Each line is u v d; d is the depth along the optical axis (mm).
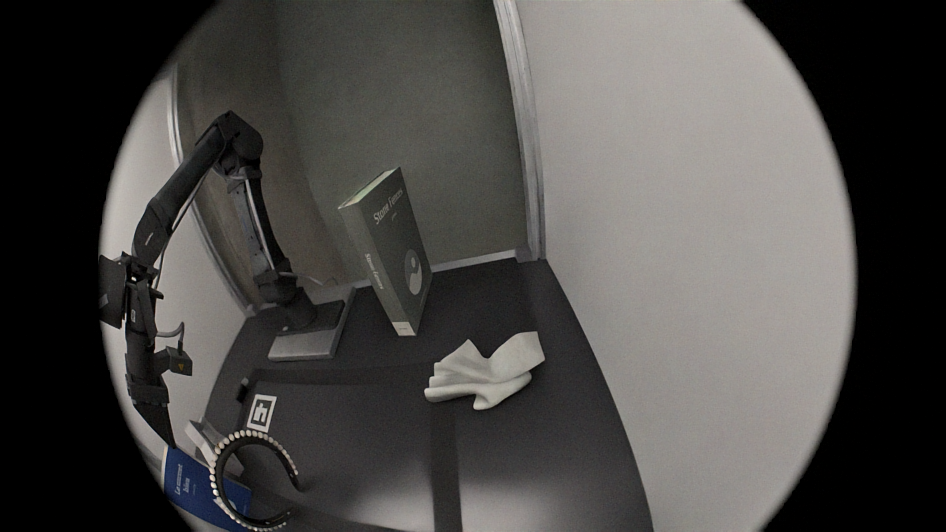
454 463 239
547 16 170
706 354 109
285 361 392
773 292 53
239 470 176
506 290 462
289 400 319
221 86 354
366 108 1048
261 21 355
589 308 325
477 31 862
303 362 388
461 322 419
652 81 99
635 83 116
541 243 494
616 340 252
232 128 196
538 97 312
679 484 105
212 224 499
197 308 336
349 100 996
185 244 301
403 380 344
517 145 1295
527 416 276
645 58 91
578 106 213
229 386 334
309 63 781
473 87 1071
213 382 332
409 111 1106
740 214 71
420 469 235
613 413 249
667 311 155
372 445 262
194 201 311
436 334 407
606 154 197
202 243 367
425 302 473
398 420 292
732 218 78
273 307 552
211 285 402
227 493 105
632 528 124
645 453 174
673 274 143
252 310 524
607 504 161
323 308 464
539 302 425
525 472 219
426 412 299
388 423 289
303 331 422
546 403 284
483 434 266
